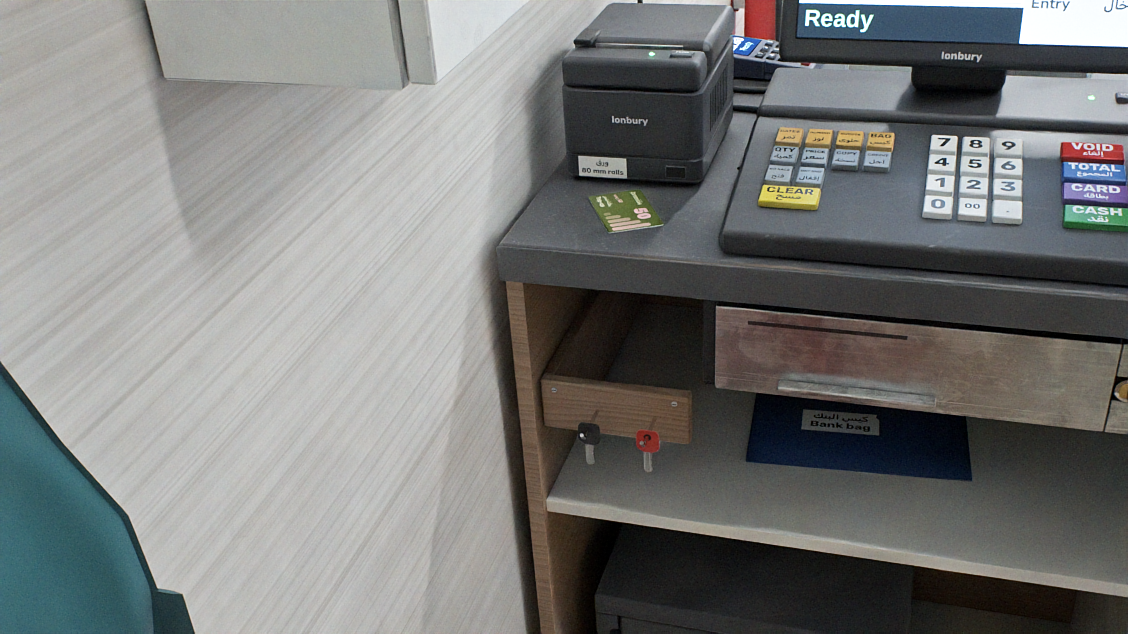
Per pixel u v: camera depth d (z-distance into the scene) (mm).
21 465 537
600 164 1200
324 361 847
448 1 592
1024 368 1025
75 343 592
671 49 1161
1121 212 997
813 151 1118
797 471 1303
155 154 637
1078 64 1090
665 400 1180
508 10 675
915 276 1007
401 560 1019
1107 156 1060
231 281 721
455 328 1084
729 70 1268
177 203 661
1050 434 1332
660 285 1077
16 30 533
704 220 1124
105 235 605
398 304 958
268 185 750
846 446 1315
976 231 1009
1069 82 1193
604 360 1473
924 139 1125
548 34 1252
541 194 1197
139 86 619
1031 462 1292
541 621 1379
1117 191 1019
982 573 1168
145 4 617
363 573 948
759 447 1329
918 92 1195
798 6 1149
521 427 1232
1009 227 1008
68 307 584
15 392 534
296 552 836
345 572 916
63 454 554
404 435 997
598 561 1554
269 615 809
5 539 540
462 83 1039
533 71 1218
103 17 587
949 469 1278
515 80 1169
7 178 537
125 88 608
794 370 1094
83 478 560
